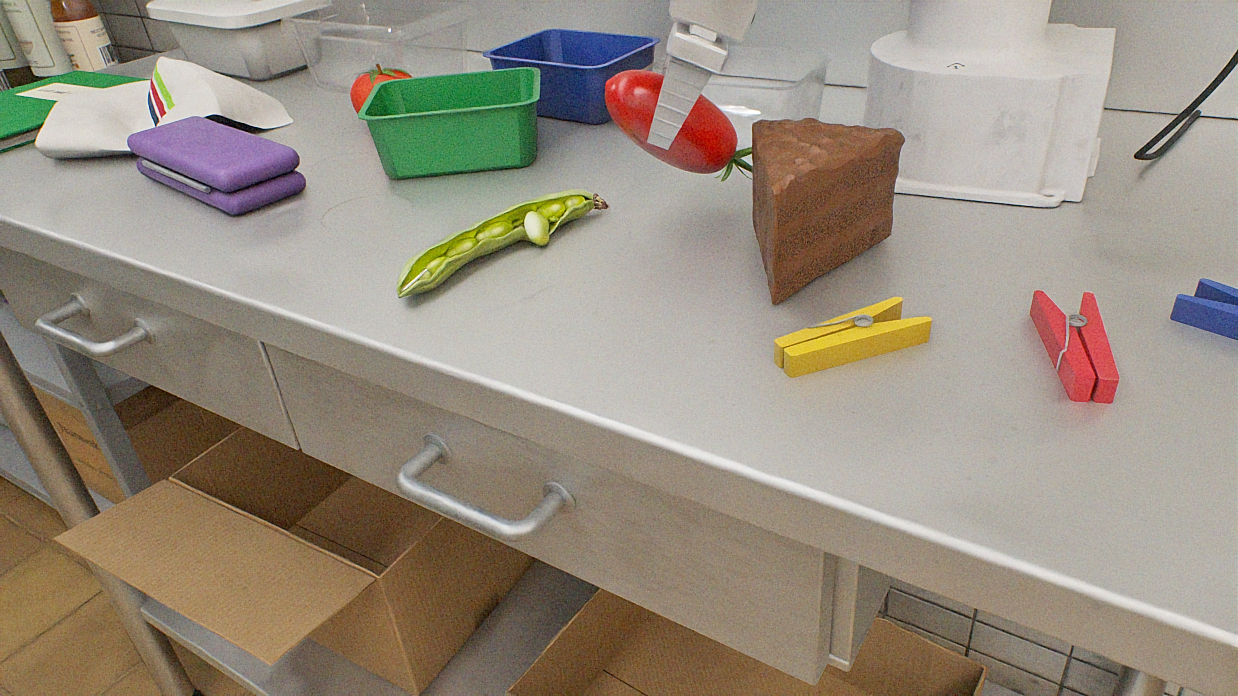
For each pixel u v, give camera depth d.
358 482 1.332
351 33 1.051
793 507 0.340
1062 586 0.290
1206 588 0.282
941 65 0.522
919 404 0.372
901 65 0.530
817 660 0.421
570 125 0.722
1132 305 0.424
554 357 0.426
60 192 0.677
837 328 0.405
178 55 1.049
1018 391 0.374
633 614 1.041
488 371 0.420
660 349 0.424
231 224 0.598
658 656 1.023
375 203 0.611
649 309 0.458
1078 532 0.305
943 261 0.476
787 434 0.362
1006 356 0.397
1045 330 0.401
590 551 0.481
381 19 1.013
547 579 1.147
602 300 0.470
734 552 0.414
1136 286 0.439
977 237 0.497
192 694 1.271
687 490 0.370
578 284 0.487
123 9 1.346
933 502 0.322
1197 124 0.612
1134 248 0.472
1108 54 0.513
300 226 0.587
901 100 0.536
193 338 0.626
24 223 0.628
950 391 0.378
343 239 0.563
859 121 0.675
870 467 0.341
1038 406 0.365
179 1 0.943
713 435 0.365
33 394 0.991
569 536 0.485
